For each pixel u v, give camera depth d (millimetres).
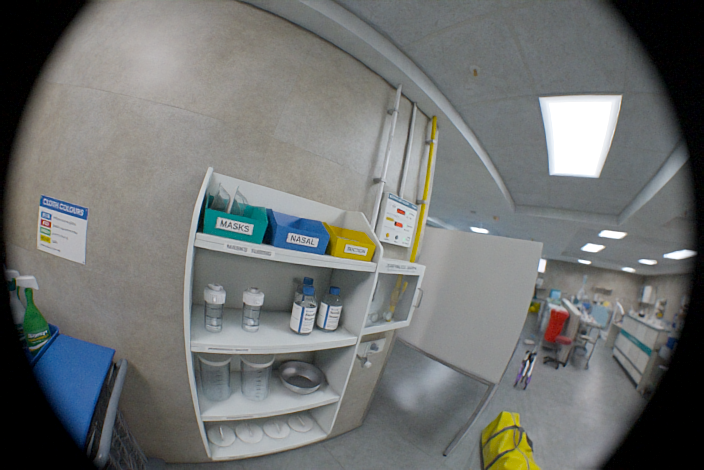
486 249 1185
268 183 716
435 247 1504
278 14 575
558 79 540
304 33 675
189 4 339
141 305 454
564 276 5733
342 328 766
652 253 1245
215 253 623
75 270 279
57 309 200
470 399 1605
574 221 1874
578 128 735
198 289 590
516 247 1022
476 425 1167
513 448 604
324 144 828
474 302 1170
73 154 241
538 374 1875
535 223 2716
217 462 546
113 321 372
